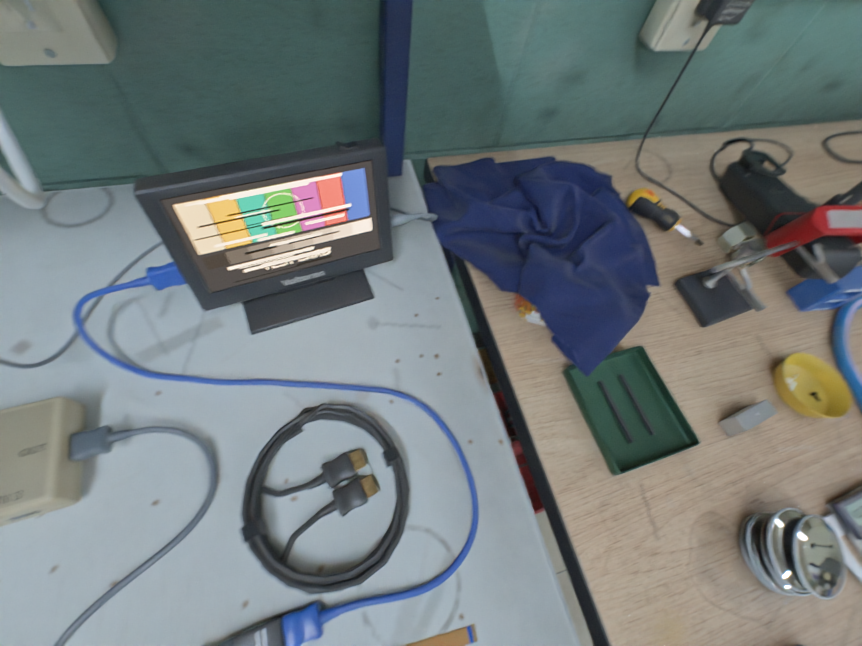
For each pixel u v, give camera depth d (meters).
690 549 0.323
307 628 0.260
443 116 0.475
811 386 0.414
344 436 0.332
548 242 0.434
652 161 0.571
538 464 0.346
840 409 0.391
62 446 0.277
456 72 0.432
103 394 0.324
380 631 0.272
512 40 0.419
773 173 0.482
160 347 0.349
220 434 0.320
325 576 0.270
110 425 0.313
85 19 0.281
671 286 0.459
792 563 0.302
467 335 0.394
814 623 0.308
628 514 0.330
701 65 0.515
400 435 0.338
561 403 0.371
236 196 0.293
